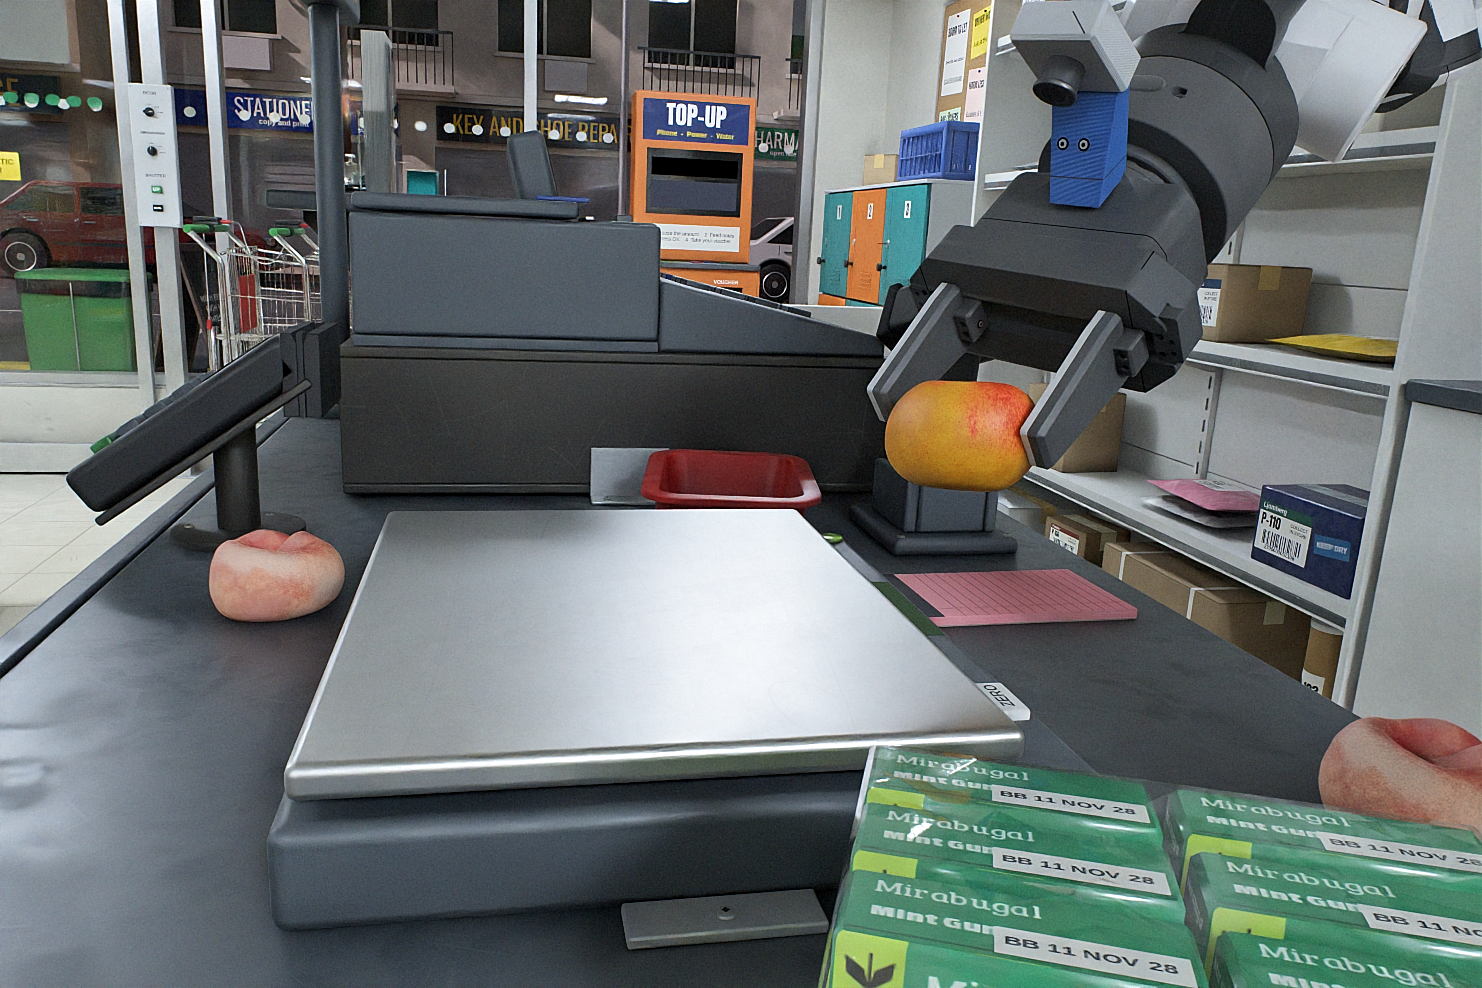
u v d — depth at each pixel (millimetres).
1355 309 2084
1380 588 1678
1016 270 432
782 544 545
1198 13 451
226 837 359
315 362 642
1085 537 2638
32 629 527
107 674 480
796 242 4913
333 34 1058
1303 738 470
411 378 786
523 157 930
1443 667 1566
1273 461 2308
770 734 336
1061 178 442
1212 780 428
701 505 645
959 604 607
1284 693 518
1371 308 2045
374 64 1485
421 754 313
